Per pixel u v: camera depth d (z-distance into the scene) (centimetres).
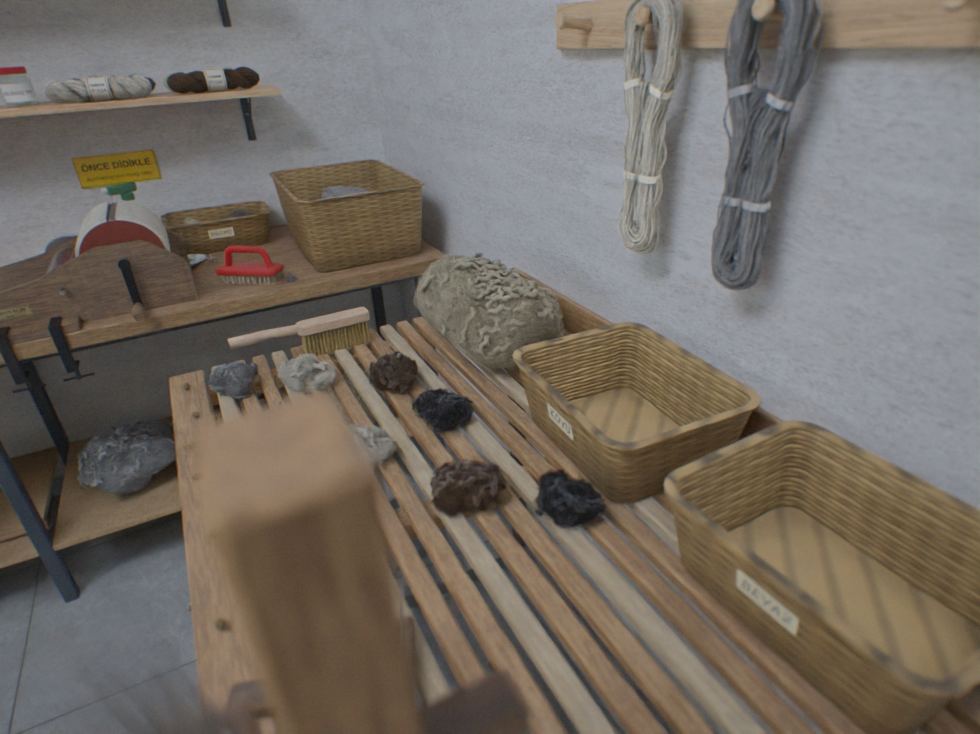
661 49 81.5
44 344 136.8
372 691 22.5
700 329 97.8
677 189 94.4
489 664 147.5
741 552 59.3
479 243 164.8
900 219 66.1
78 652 157.7
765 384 88.8
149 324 145.1
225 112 190.3
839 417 79.2
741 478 75.2
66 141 175.3
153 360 211.0
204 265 176.6
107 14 167.9
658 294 104.7
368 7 193.5
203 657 65.6
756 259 77.4
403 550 77.9
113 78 161.0
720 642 64.3
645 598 135.1
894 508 69.2
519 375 116.3
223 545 17.2
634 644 64.5
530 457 93.6
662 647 64.2
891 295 69.1
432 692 60.9
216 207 197.3
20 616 168.6
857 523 73.2
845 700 55.4
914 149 63.1
